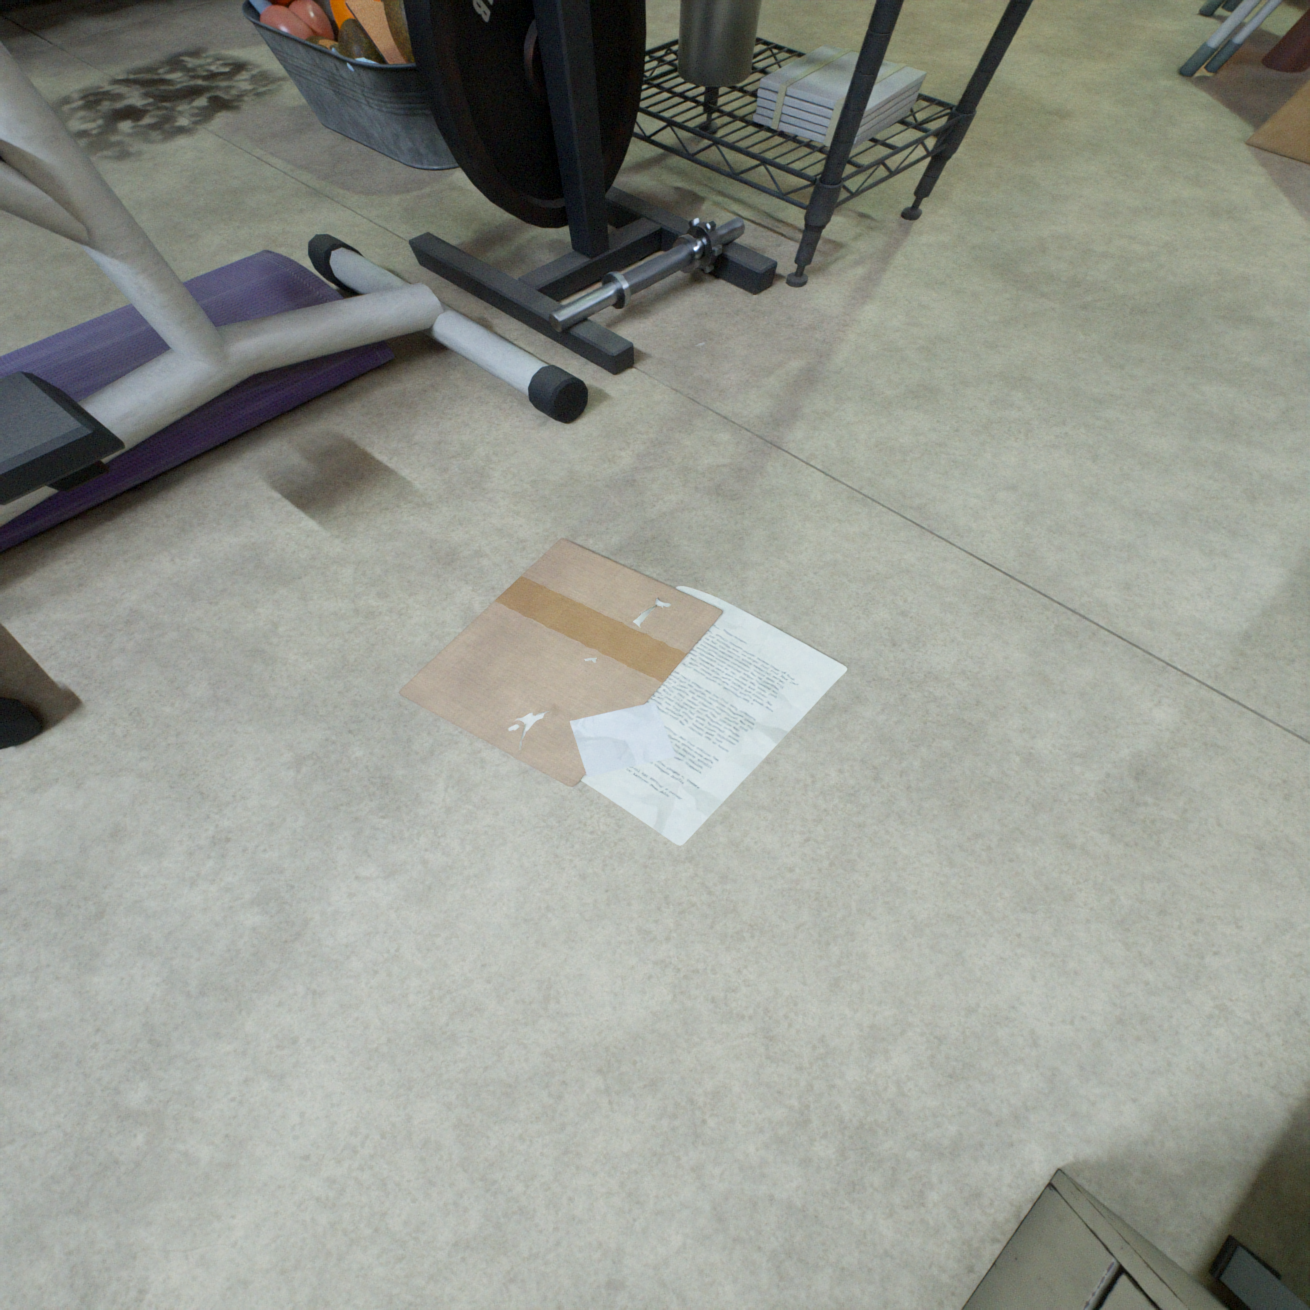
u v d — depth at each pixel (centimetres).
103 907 35.3
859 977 34.0
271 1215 29.3
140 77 79.2
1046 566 46.3
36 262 61.9
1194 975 34.2
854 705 41.2
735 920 35.2
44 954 34.2
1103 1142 30.8
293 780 38.7
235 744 39.7
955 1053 32.5
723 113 54.6
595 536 47.3
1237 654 43.1
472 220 65.7
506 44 39.9
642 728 40.1
